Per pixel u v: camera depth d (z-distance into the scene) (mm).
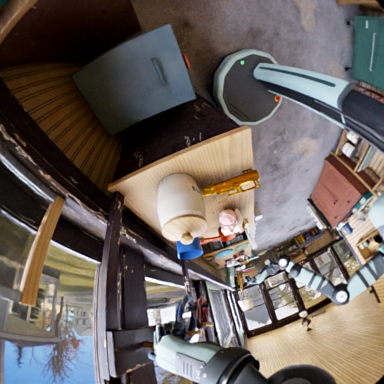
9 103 185
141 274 541
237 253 1701
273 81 575
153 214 572
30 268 167
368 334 656
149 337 257
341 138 1330
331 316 1943
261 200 2155
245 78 723
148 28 596
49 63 335
